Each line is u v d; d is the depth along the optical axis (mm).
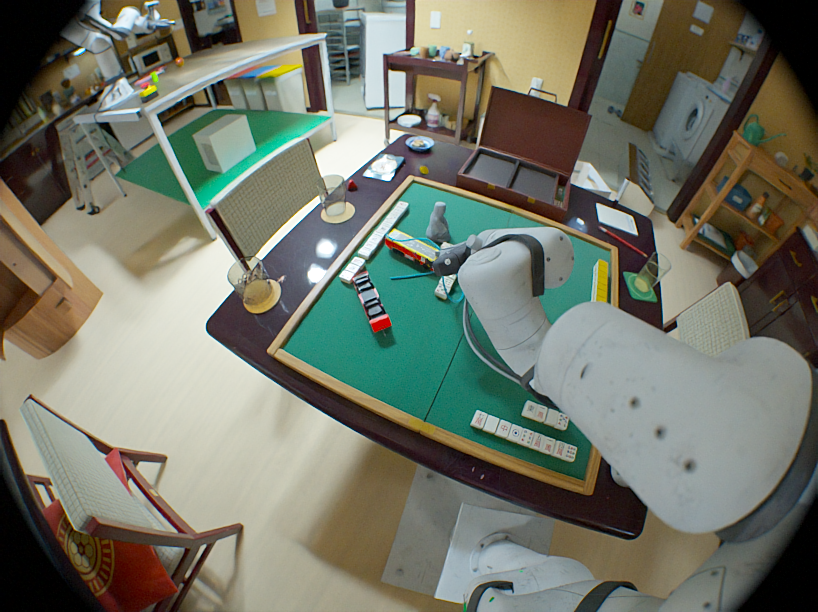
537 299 328
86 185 1640
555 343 191
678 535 736
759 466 66
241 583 678
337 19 2783
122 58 2065
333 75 3294
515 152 918
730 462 73
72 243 1613
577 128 785
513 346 336
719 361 111
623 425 125
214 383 1090
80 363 1065
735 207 1264
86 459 419
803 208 913
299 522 828
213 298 1329
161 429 953
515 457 453
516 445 464
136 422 951
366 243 694
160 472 855
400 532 821
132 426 938
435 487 909
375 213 766
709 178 1396
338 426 1031
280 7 1766
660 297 666
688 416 97
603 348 157
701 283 1478
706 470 79
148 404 1004
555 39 1353
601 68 1379
